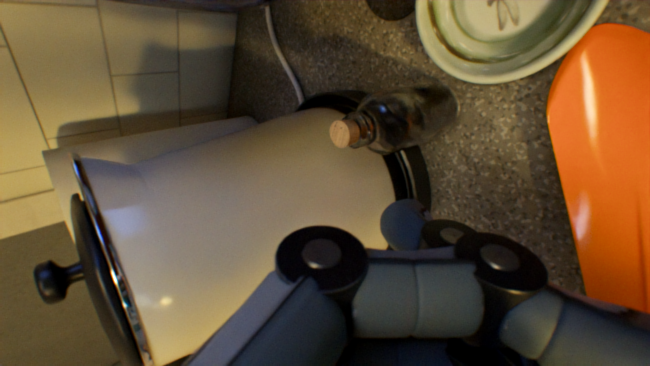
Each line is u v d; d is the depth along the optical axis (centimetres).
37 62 29.9
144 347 14.8
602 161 15.7
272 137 21.2
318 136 22.2
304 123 23.2
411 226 8.7
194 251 15.7
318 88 31.6
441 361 5.4
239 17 39.1
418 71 22.8
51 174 28.3
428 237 8.0
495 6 17.4
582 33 13.9
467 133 21.4
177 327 15.6
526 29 16.6
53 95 32.7
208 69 41.8
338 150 21.9
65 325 78.5
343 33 27.2
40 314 70.1
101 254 14.4
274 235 18.0
